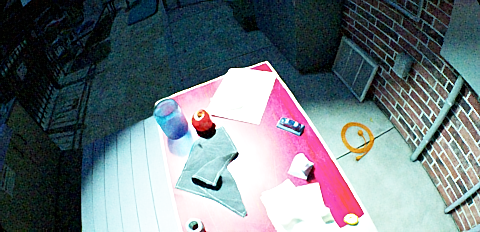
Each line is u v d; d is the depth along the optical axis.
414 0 1.037
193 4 3.899
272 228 0.620
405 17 1.192
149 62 2.882
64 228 1.551
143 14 4.012
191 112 0.942
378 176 1.524
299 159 0.693
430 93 1.223
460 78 0.853
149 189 1.090
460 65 0.791
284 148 0.778
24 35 2.140
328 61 2.291
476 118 0.833
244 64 2.523
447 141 1.147
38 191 1.483
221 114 0.904
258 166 0.752
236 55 2.651
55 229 1.541
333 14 1.876
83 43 4.032
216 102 0.953
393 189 1.430
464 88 0.890
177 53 2.891
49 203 1.582
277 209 0.641
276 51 2.593
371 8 1.494
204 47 2.867
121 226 0.972
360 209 0.602
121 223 0.982
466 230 0.935
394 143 1.659
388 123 1.786
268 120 0.860
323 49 2.150
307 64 2.227
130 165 1.195
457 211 1.066
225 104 0.935
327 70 2.290
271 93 0.940
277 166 0.741
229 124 0.875
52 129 2.453
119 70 2.925
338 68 2.187
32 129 1.668
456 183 1.083
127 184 1.121
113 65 3.056
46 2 8.034
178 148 0.841
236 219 0.652
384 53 1.582
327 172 0.698
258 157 0.772
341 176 0.680
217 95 0.977
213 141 0.837
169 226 0.958
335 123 1.883
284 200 0.660
